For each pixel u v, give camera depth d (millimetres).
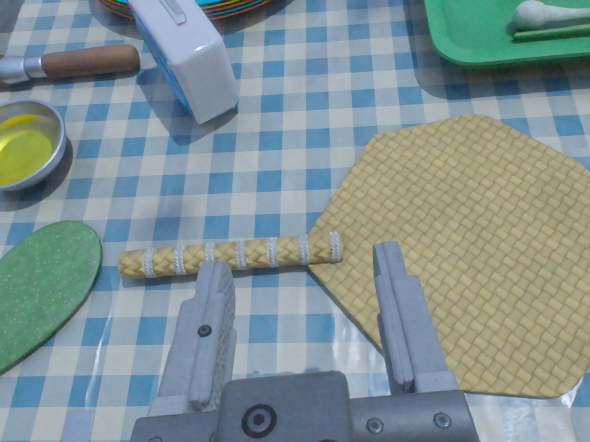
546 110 427
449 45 418
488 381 324
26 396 356
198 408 153
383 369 341
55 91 492
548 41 457
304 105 454
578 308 342
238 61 488
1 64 480
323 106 452
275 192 414
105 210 422
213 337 170
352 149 427
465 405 125
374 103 448
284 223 400
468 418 122
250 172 426
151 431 132
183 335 172
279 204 409
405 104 444
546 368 325
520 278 354
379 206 390
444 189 392
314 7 513
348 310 354
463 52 413
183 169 434
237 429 105
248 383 114
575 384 320
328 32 494
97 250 397
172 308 376
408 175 401
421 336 156
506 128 415
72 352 367
